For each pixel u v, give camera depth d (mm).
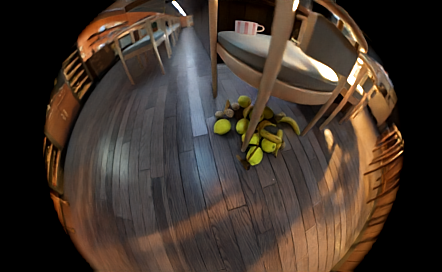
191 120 658
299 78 214
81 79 695
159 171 518
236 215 439
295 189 484
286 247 344
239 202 466
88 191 379
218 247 369
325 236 324
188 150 573
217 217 434
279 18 92
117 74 1211
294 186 491
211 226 415
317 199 447
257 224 417
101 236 243
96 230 248
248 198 474
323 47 106
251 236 391
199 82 835
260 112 318
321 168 529
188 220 422
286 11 71
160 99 752
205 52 1186
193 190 486
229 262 326
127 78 1022
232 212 446
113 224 334
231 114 634
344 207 383
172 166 532
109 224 324
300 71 197
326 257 227
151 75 956
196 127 636
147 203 438
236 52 269
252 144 523
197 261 323
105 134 615
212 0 182
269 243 367
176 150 571
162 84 847
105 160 517
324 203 429
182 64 1021
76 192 316
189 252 345
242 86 814
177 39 1824
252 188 494
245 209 451
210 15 258
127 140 592
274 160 555
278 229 398
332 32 59
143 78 946
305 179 504
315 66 214
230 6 419
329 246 272
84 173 435
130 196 441
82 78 706
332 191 455
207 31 757
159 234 373
